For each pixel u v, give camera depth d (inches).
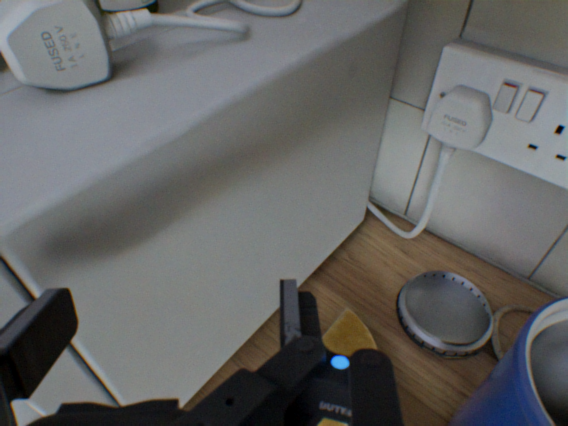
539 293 17.49
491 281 17.91
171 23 9.11
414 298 16.98
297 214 13.53
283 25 11.11
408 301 16.88
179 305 10.55
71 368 8.54
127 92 8.57
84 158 7.00
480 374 15.03
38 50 7.68
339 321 15.22
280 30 10.87
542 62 12.86
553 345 11.35
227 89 8.67
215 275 11.25
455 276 17.17
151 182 7.77
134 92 8.57
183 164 8.22
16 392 5.20
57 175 6.69
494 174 16.14
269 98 9.40
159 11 11.81
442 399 14.40
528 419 8.44
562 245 15.93
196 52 9.92
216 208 9.81
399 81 16.63
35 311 5.71
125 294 8.71
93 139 7.39
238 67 9.38
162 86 8.75
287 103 10.05
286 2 12.35
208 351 13.16
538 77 12.31
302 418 4.75
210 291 11.45
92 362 8.96
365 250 19.13
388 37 12.62
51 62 7.93
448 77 14.11
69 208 6.64
